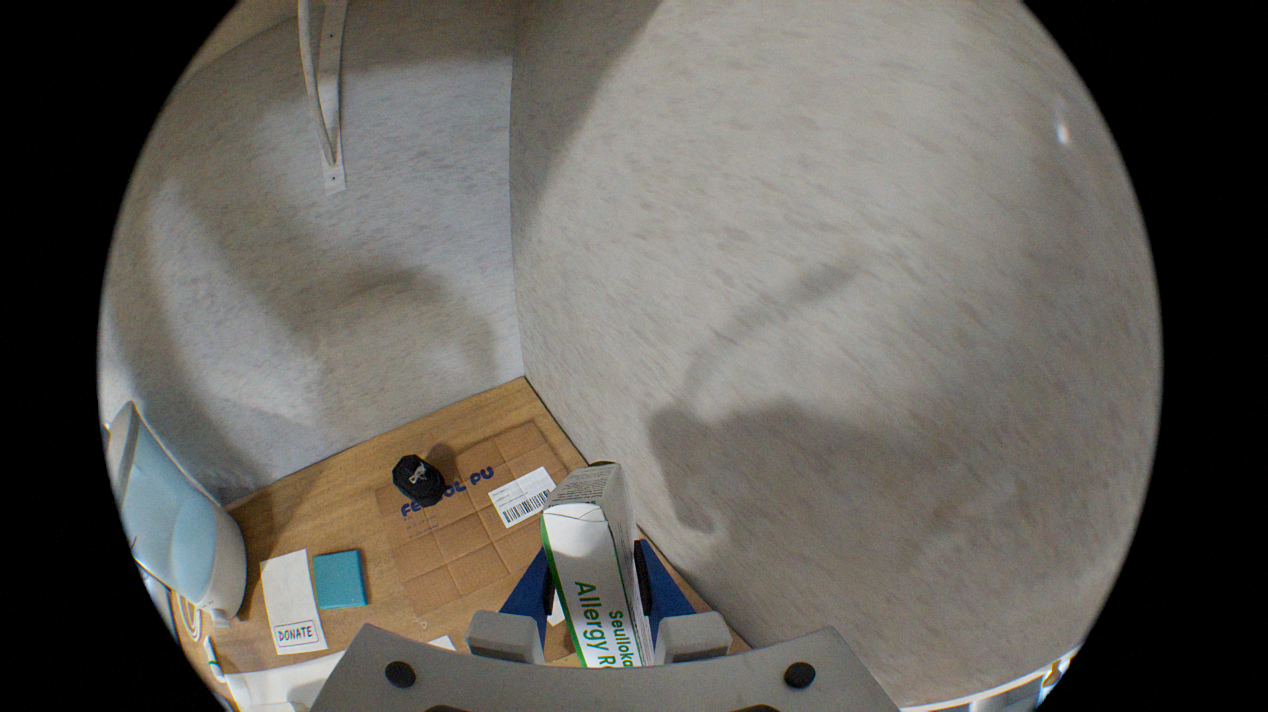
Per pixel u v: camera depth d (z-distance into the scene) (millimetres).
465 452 378
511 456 386
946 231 65
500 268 373
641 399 248
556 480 371
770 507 173
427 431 395
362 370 315
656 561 93
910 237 77
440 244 305
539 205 273
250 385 202
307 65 66
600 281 236
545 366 404
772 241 122
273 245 171
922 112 53
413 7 121
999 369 61
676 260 170
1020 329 51
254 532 194
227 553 121
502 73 226
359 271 257
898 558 106
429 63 176
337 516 271
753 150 110
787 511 163
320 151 158
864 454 116
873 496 115
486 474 361
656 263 183
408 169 234
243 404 200
